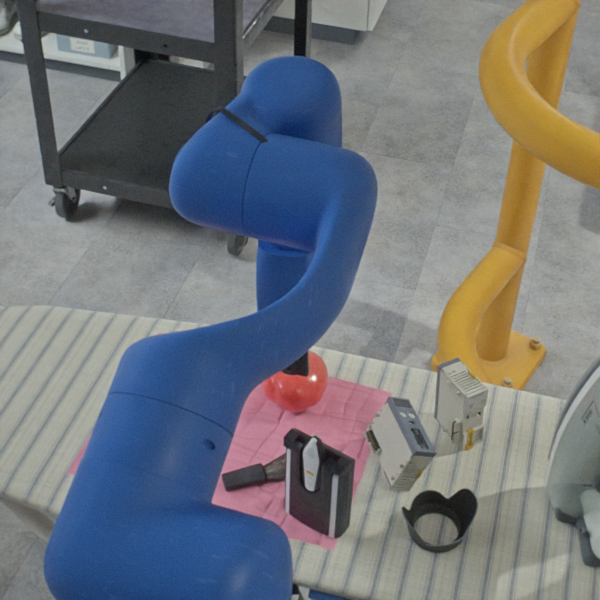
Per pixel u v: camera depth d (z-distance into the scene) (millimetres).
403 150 3436
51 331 1454
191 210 724
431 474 1300
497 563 1205
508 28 1882
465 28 4136
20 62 3713
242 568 588
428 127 3554
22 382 1377
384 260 2991
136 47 2586
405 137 3497
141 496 611
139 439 624
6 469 1267
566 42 2107
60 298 2787
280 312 660
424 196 3244
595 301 2908
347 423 1354
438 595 1169
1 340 1434
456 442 1326
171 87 3283
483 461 1321
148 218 3076
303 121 751
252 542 599
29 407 1345
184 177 714
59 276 2854
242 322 655
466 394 1280
